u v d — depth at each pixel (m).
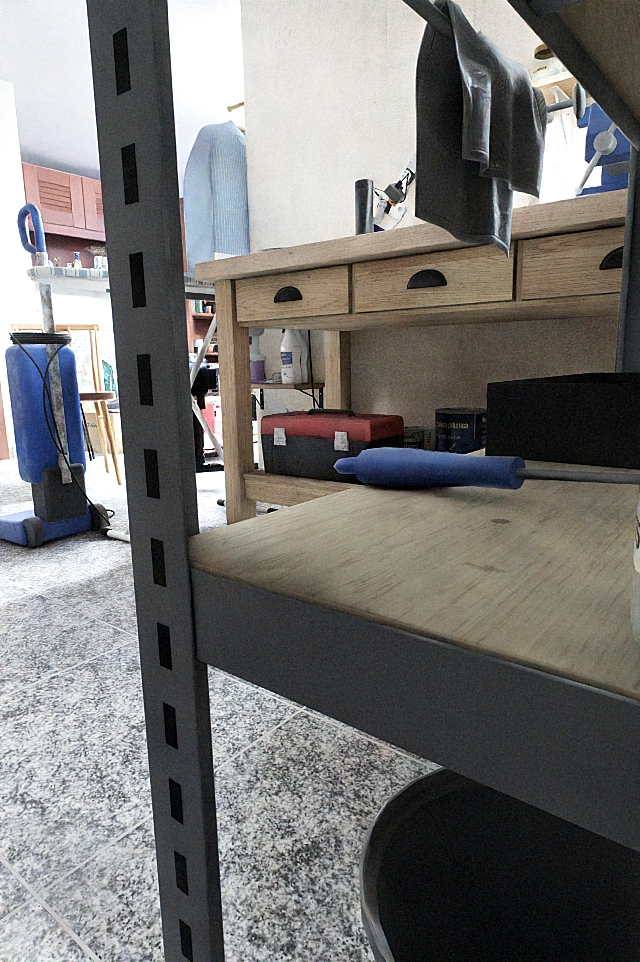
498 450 0.489
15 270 3.850
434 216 0.568
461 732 0.178
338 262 1.525
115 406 4.291
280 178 2.425
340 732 0.974
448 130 0.580
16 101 3.979
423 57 0.524
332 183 2.277
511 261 1.280
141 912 0.662
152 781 0.287
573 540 0.267
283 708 1.045
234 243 2.554
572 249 1.203
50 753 0.936
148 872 0.713
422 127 0.539
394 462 0.371
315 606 0.207
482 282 1.326
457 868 0.435
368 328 2.076
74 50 3.350
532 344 1.913
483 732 0.173
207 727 0.312
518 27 1.793
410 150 2.064
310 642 0.210
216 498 2.671
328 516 0.317
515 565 0.237
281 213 2.449
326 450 1.729
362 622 0.195
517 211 1.203
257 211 2.526
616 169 1.066
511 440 0.481
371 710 0.198
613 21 0.590
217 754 0.926
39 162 5.180
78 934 0.637
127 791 0.849
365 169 2.182
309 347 2.346
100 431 3.237
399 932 0.397
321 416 1.794
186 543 0.243
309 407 2.519
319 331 2.425
